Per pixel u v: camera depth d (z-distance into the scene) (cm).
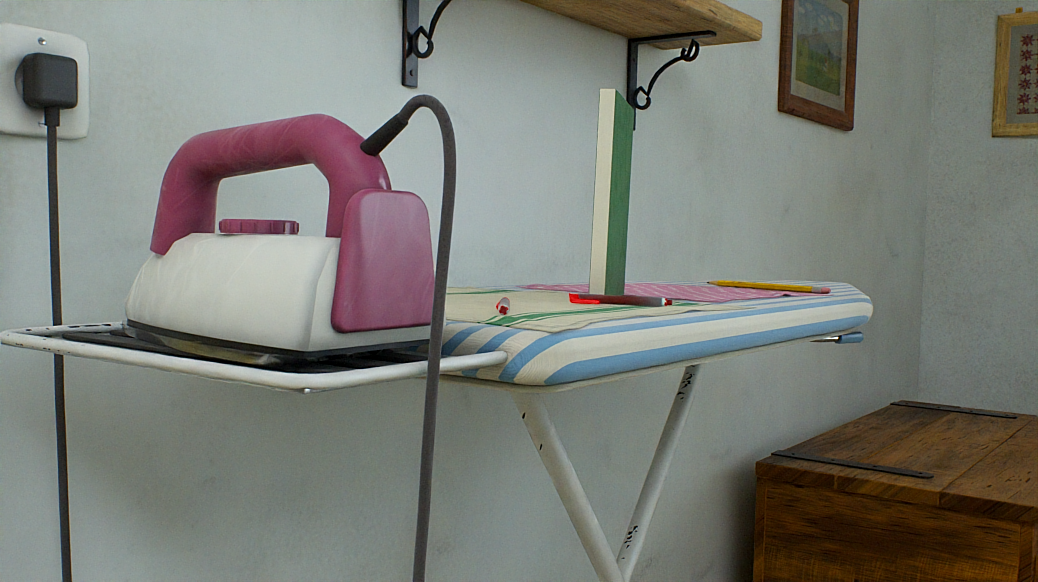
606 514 155.2
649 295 104.6
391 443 114.9
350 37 106.3
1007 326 286.0
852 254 244.5
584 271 146.3
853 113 232.9
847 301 108.3
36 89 76.2
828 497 177.0
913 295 291.3
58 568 83.0
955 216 293.1
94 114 83.4
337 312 54.5
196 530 93.9
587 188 145.7
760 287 120.2
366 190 55.8
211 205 68.0
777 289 118.9
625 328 69.9
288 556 103.2
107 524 86.4
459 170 122.0
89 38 82.7
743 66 187.2
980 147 288.6
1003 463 186.5
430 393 56.2
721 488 189.5
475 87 123.7
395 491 115.9
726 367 188.4
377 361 59.2
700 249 176.7
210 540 95.2
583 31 142.6
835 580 176.8
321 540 106.9
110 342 66.5
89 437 84.6
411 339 60.7
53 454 82.1
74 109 81.0
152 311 65.7
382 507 114.3
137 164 86.9
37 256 80.1
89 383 84.4
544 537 141.6
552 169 138.2
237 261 59.3
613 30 146.6
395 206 57.5
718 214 181.9
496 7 126.2
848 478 173.5
